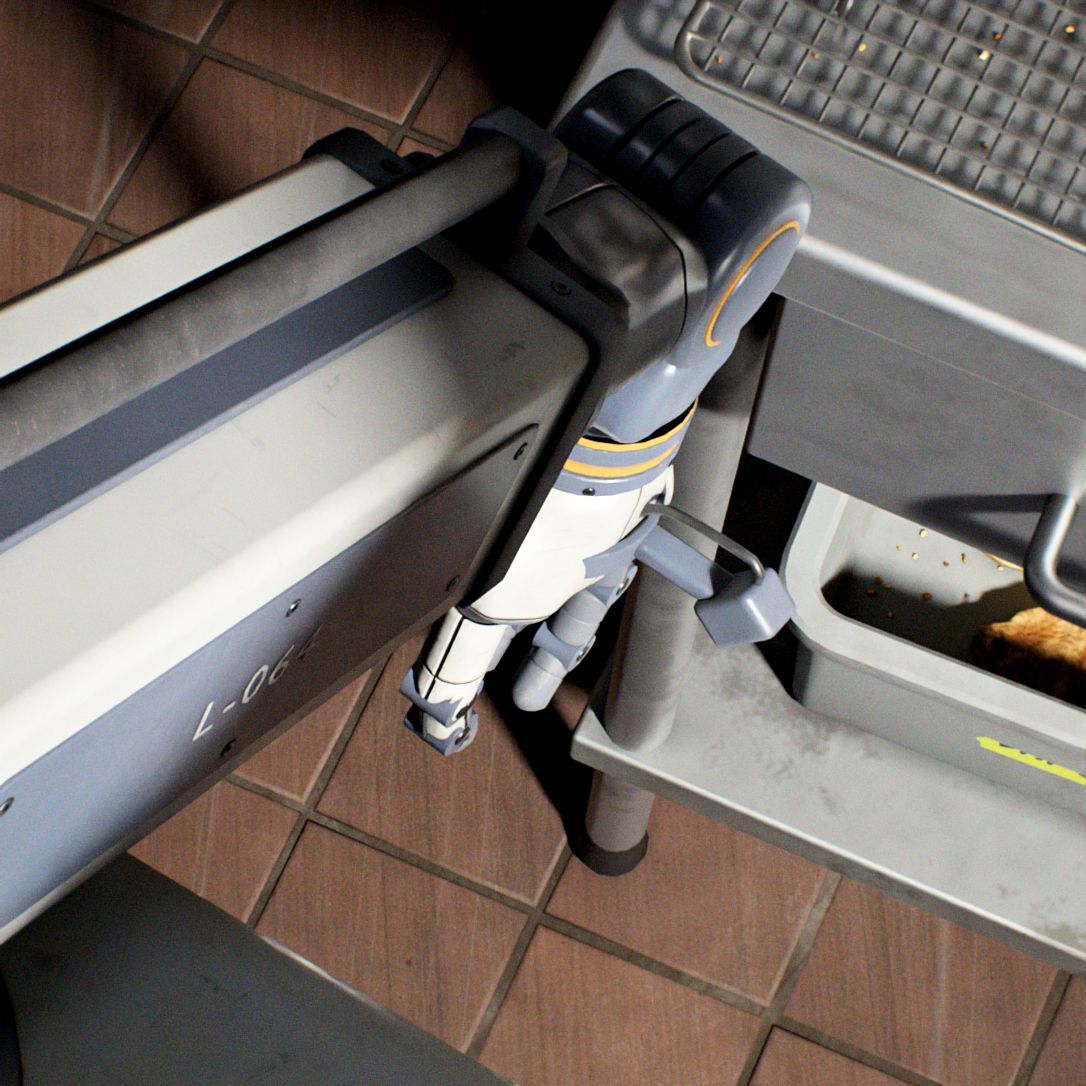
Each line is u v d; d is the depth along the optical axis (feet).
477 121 2.065
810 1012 5.580
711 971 5.602
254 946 1.921
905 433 3.240
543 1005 5.565
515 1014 5.556
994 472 3.229
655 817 5.725
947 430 3.189
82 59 6.388
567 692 5.823
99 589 1.656
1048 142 2.953
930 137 2.869
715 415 3.649
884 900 5.677
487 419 1.961
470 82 6.396
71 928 1.904
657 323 2.334
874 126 2.951
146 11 6.444
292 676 1.927
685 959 5.610
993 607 5.063
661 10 2.999
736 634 2.823
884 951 5.635
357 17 6.457
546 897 5.657
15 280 6.155
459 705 2.981
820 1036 5.563
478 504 2.053
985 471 3.236
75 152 6.290
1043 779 4.790
